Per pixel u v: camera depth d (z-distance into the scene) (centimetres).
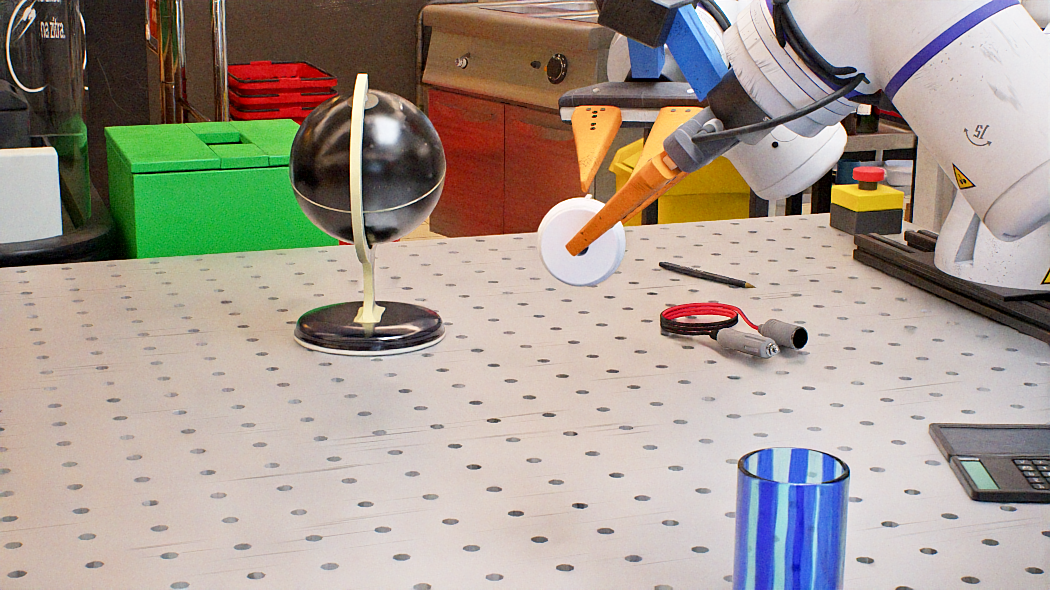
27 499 126.1
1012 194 103.8
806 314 179.0
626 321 175.7
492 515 123.8
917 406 149.2
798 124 112.4
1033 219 104.0
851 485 130.3
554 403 149.2
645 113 137.1
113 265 198.2
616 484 130.1
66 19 447.4
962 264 179.8
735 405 149.1
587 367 159.8
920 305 183.0
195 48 765.6
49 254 207.3
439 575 113.4
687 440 140.0
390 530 121.3
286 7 775.0
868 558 117.0
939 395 153.0
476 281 191.7
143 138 228.3
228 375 156.4
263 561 115.4
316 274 194.3
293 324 173.5
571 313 178.6
